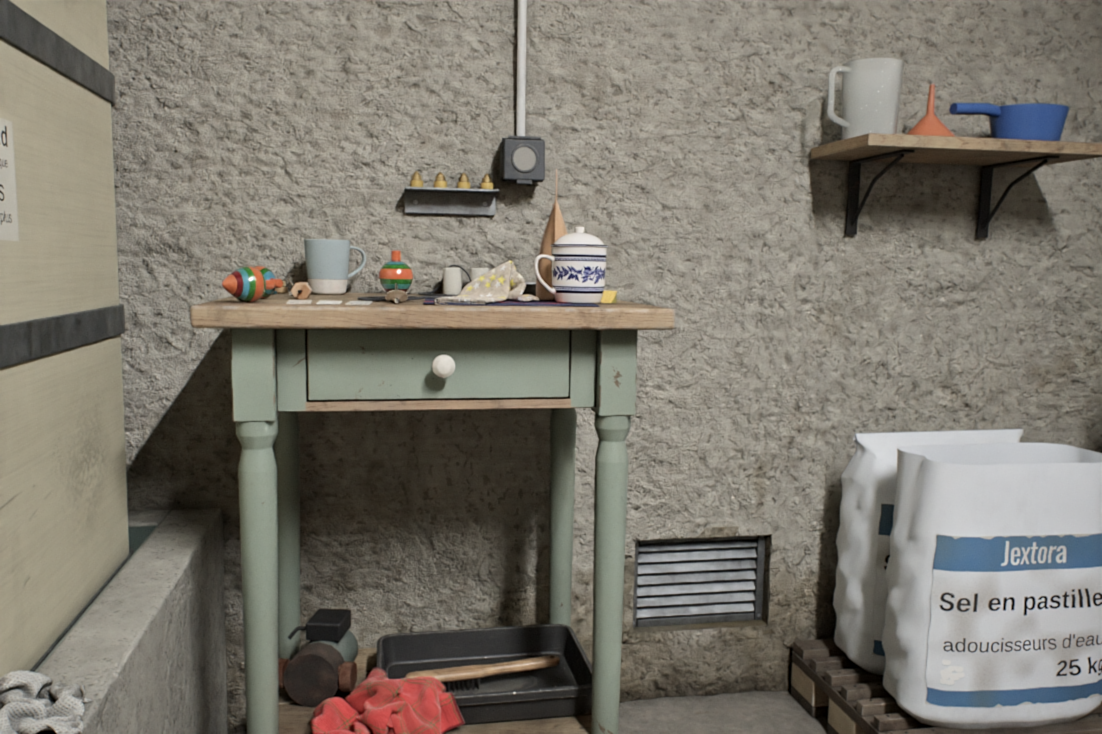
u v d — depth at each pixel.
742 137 1.779
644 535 1.833
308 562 1.720
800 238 1.830
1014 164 1.801
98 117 1.296
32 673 0.911
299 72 1.610
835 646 1.882
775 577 1.902
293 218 1.634
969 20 1.836
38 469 1.060
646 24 1.717
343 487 1.713
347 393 1.248
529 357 1.290
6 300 0.973
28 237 1.035
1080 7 1.880
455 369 1.272
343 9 1.611
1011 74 1.870
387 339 1.249
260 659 1.258
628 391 1.308
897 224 1.862
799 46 1.779
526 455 1.769
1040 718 1.560
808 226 1.829
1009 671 1.537
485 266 1.708
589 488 1.799
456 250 1.696
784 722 1.804
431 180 1.675
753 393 1.845
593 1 1.690
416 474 1.736
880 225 1.856
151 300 1.604
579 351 1.307
